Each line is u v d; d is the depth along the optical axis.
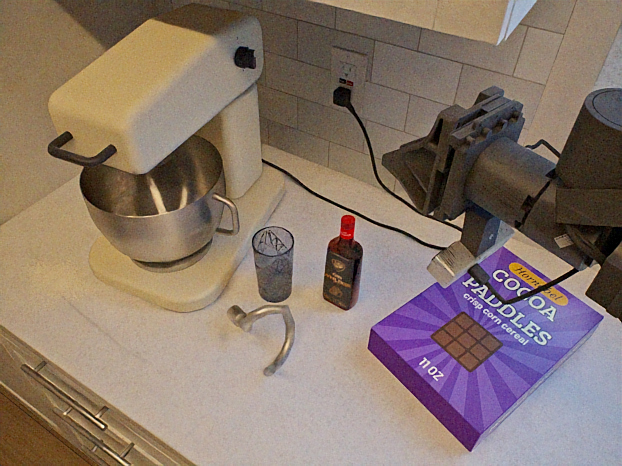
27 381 1.176
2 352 1.115
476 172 0.390
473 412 0.627
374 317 0.797
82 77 0.629
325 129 1.010
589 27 0.666
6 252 0.887
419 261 0.883
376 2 0.451
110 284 0.816
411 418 0.679
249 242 0.875
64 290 0.828
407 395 0.703
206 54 0.679
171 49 0.668
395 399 0.698
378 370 0.730
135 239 0.705
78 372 0.722
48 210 0.967
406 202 0.981
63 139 0.613
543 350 0.692
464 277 0.784
